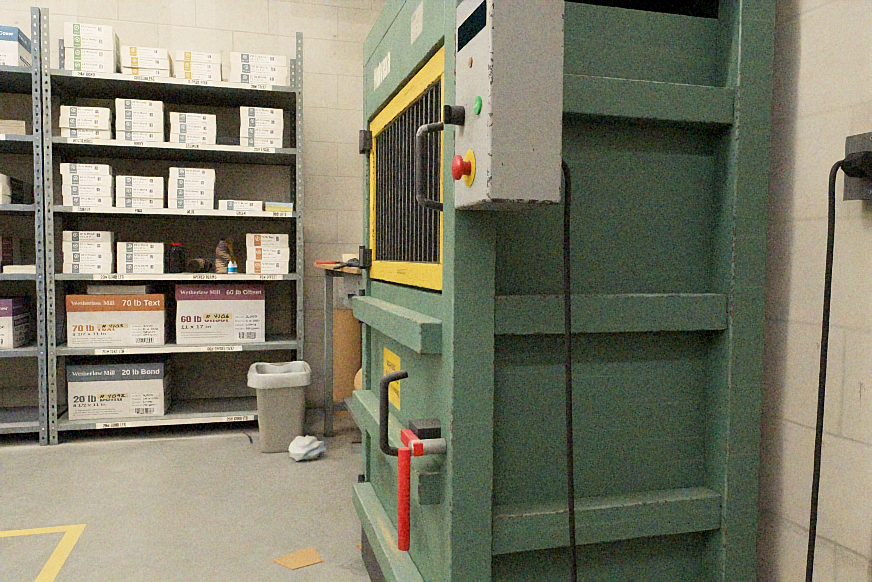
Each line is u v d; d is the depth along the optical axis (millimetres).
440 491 1246
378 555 1624
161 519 2400
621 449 1349
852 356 1232
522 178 1008
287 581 1952
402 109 1578
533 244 1277
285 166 4044
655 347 1358
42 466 2986
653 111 1264
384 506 1831
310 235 4104
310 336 4135
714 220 1368
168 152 3574
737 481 1345
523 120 1004
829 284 1128
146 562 2065
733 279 1319
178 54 3429
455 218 1162
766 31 1310
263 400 3173
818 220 1304
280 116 3571
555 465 1312
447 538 1204
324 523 2376
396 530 1685
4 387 3708
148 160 3842
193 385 3969
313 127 4076
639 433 1358
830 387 1279
